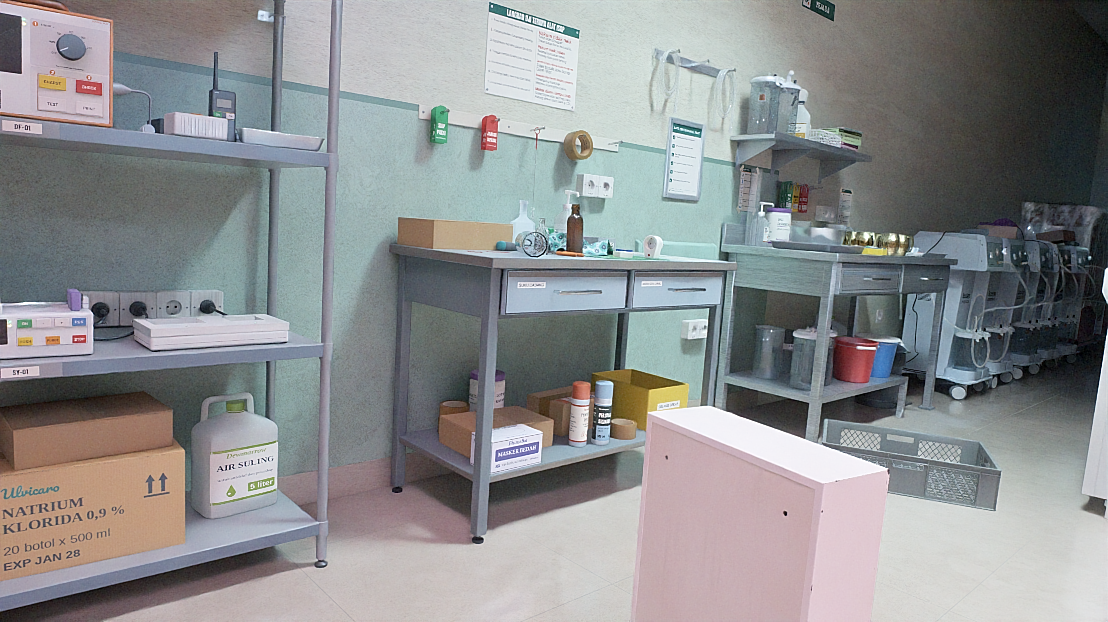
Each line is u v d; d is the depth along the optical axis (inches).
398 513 85.57
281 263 80.86
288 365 82.95
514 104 99.63
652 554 46.48
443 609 65.24
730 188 135.80
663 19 117.46
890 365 145.52
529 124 101.51
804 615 36.21
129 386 72.07
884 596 72.74
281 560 72.14
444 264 81.96
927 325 178.24
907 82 180.61
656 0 115.78
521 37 98.77
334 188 67.20
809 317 162.34
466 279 78.86
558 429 95.72
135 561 60.38
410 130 89.47
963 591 74.72
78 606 61.23
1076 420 156.84
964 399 171.76
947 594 73.88
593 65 108.50
